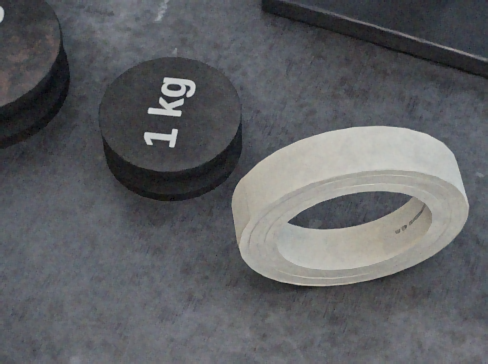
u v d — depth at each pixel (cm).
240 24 68.3
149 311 58.0
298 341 57.1
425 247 56.5
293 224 60.8
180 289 58.7
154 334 57.3
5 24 63.4
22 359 56.5
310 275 57.4
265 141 63.7
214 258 59.7
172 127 60.5
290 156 50.8
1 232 60.5
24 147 63.5
